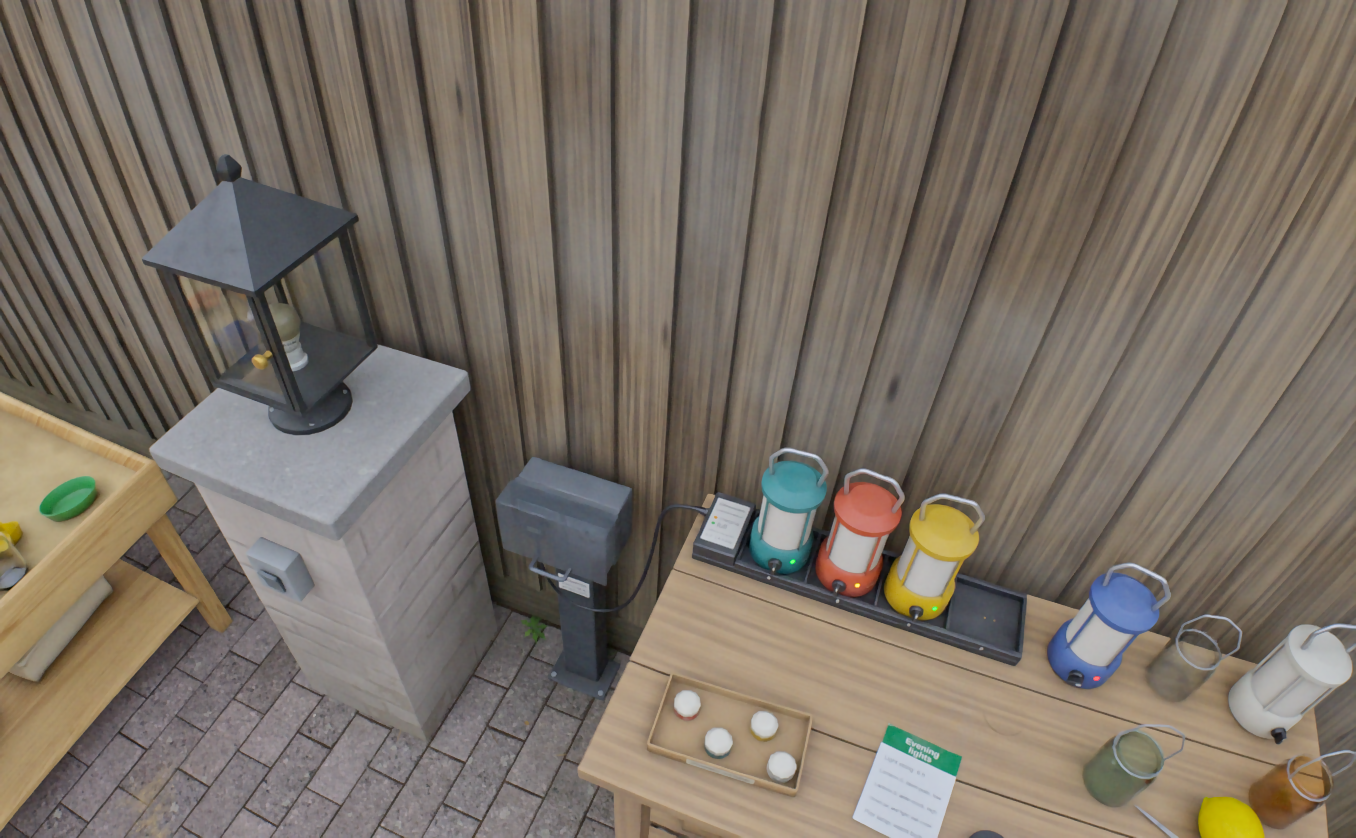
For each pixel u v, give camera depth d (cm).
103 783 165.9
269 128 125.9
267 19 112.4
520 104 106.1
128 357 197.4
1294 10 66.4
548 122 107.0
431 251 130.5
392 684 160.8
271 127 125.5
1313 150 72.7
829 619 118.1
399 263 134.9
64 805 161.7
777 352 116.9
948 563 107.6
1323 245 78.3
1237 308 86.2
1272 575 107.9
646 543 161.7
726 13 88.4
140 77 129.2
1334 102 69.1
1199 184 79.7
